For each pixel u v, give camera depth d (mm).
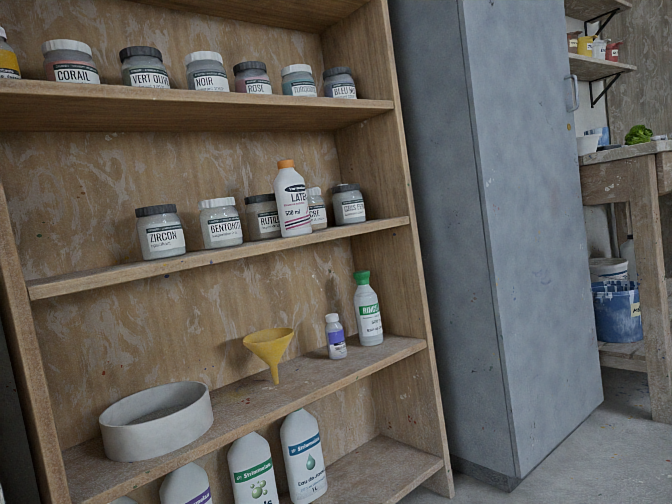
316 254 1322
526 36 1304
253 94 921
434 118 1227
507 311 1208
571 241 1456
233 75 1169
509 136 1236
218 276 1128
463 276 1246
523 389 1248
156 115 898
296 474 1153
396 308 1309
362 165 1311
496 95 1199
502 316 1192
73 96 721
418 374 1290
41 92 693
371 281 1369
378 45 1189
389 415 1416
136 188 1011
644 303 1483
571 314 1443
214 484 1109
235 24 1176
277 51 1255
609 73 2477
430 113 1234
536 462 1279
